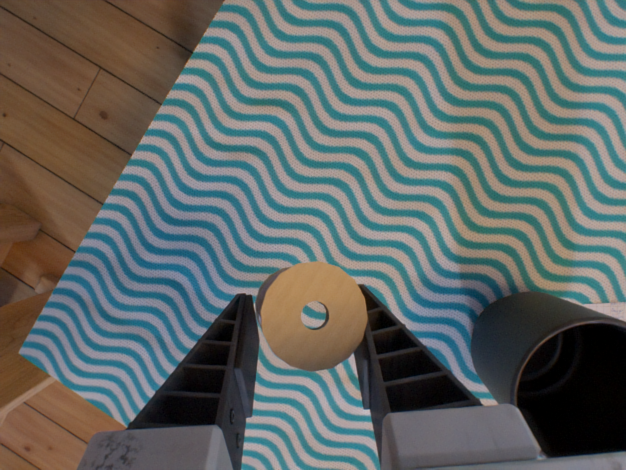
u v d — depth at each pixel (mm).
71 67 1081
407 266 293
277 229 297
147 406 95
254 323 135
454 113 283
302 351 108
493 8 276
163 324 308
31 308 955
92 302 311
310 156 292
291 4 285
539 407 261
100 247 307
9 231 1008
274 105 291
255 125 293
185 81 294
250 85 291
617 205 280
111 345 312
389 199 290
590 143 278
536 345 202
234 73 291
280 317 109
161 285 306
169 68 1063
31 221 1089
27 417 1164
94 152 1093
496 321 250
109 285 309
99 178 1098
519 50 277
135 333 310
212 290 304
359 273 296
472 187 286
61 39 1077
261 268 300
